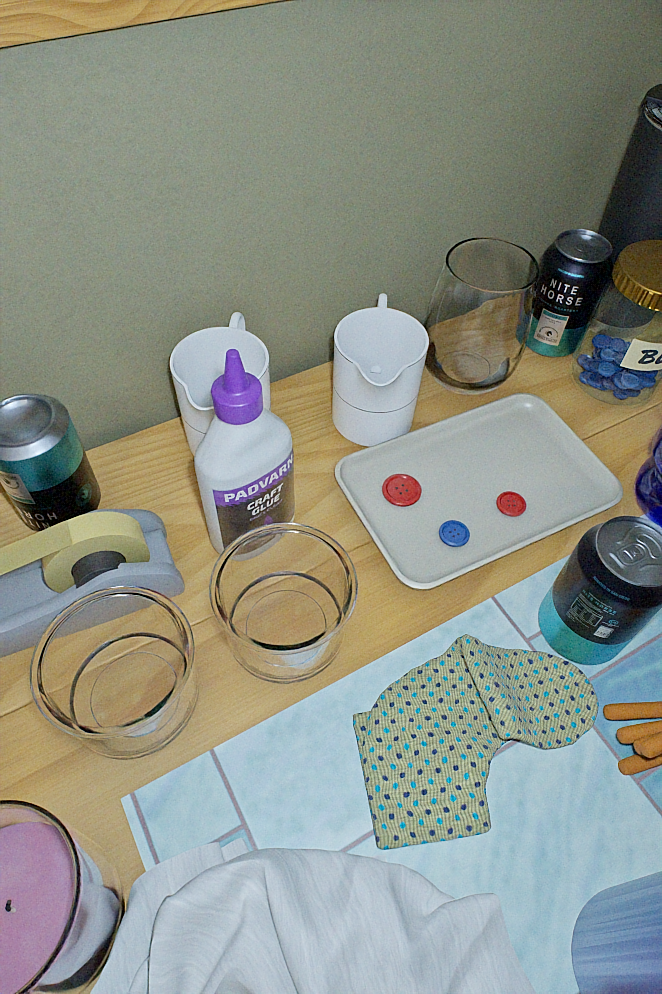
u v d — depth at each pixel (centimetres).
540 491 52.3
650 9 51.8
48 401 42.9
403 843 36.8
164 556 45.7
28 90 35.0
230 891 33.1
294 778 39.4
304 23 39.6
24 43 32.4
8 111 35.3
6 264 41.0
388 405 50.6
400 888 34.7
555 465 53.9
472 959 34.1
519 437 55.6
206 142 41.8
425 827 37.1
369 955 32.4
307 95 42.9
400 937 32.2
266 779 39.3
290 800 38.6
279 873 33.5
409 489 51.7
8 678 42.6
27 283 42.6
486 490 52.2
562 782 39.6
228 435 39.1
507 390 59.5
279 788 39.0
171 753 40.1
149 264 46.0
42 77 34.9
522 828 38.1
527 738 39.3
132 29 35.4
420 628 45.5
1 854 31.9
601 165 62.2
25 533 49.1
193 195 43.9
